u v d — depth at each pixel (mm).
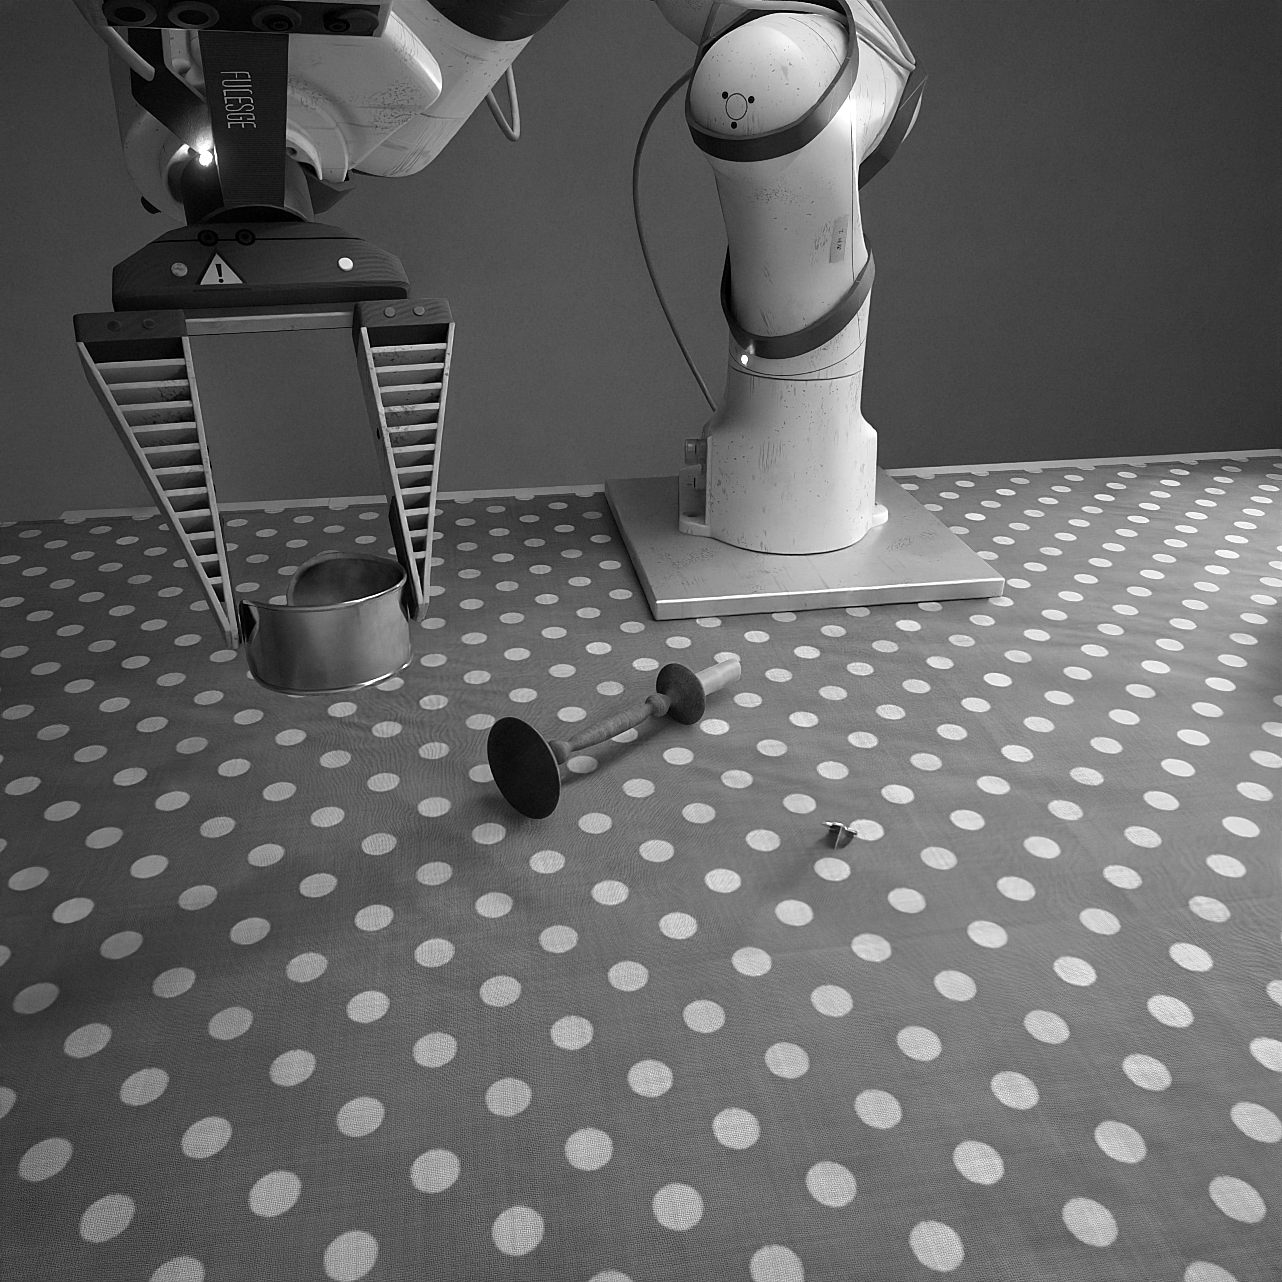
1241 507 1062
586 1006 497
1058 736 699
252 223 437
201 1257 393
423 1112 447
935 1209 410
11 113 1816
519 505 1060
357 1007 496
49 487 2095
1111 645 809
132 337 408
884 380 2279
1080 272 2245
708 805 632
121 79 437
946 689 751
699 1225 404
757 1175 422
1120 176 2170
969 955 527
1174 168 2181
